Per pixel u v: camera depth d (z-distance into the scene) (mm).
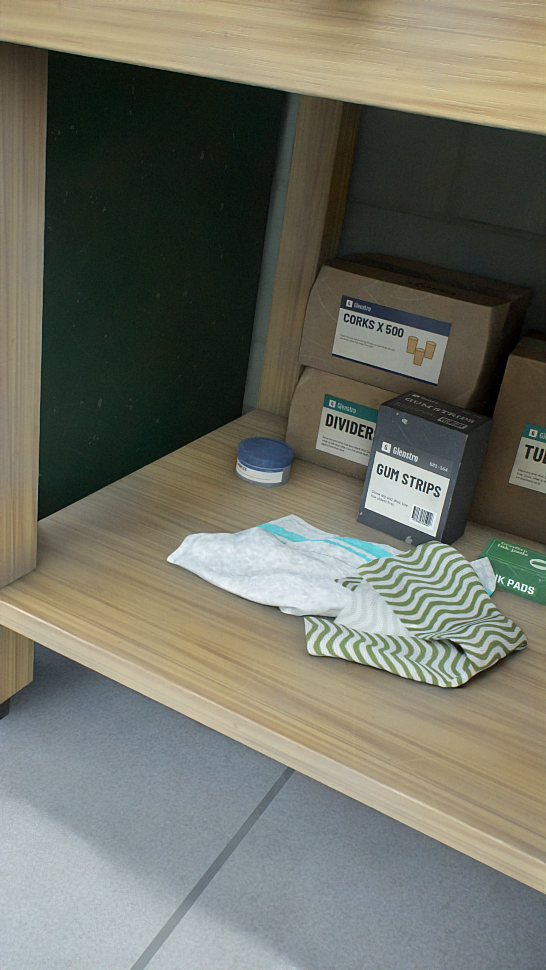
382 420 922
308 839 775
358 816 806
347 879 742
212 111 1031
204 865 735
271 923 695
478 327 950
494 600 869
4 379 689
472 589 836
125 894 700
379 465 940
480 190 1110
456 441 881
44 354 906
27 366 708
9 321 673
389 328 996
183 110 982
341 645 737
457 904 736
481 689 737
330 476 1077
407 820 622
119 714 882
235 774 832
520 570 872
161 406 1142
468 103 430
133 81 893
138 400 1089
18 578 787
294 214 1129
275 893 720
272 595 791
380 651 739
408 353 995
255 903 709
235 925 689
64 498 1018
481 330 950
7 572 771
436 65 431
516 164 1080
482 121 430
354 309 1009
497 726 697
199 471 1038
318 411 1075
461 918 724
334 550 867
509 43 413
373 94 450
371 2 436
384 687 721
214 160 1068
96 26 511
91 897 693
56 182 842
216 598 803
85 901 689
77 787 791
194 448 1095
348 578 840
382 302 991
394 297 982
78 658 731
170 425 1178
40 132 640
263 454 1024
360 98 454
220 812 788
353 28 444
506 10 410
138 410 1097
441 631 779
